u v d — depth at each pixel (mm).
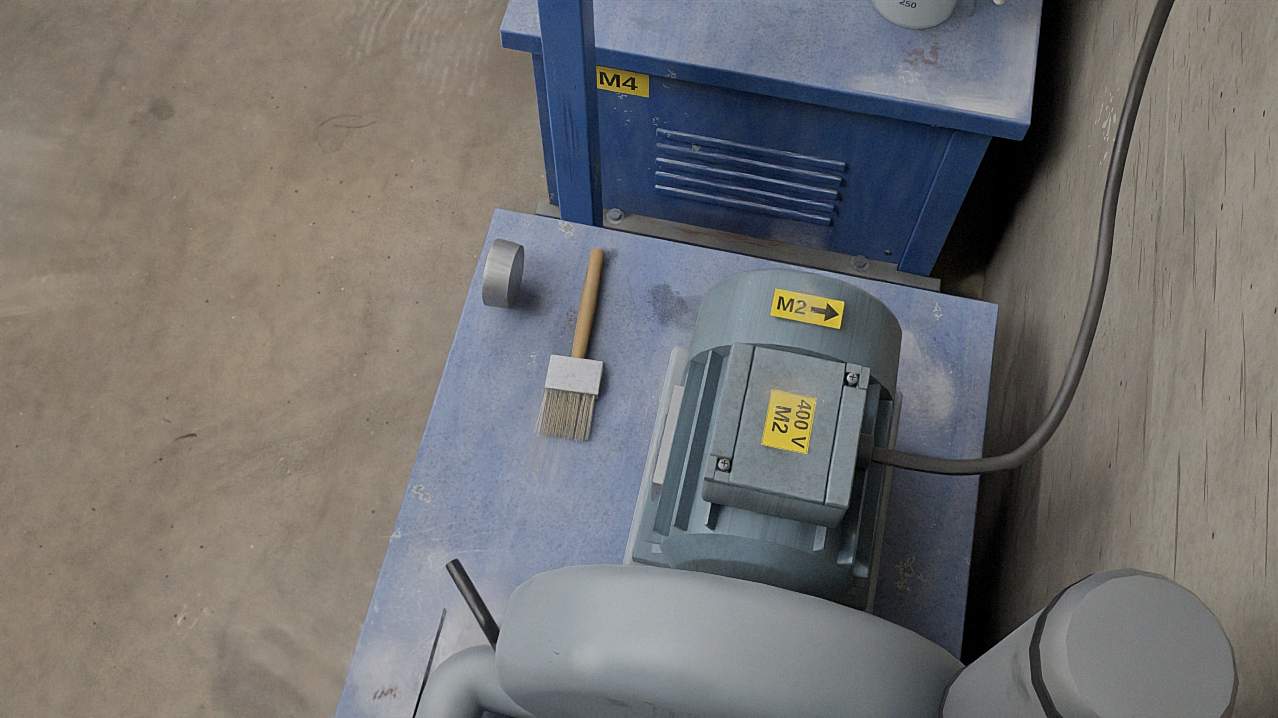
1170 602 536
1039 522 1100
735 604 703
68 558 1466
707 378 885
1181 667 524
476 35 1797
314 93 1754
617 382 1137
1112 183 840
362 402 1551
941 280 1623
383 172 1697
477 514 1083
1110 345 992
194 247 1647
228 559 1465
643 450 1108
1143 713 516
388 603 1050
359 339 1588
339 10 1818
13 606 1441
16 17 1814
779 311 875
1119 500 891
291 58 1780
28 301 1613
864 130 1333
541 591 774
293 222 1663
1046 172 1370
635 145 1456
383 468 1513
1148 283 926
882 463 816
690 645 696
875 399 877
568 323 1163
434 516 1082
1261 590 635
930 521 1080
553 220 1211
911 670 717
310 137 1722
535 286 1180
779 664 689
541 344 1153
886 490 998
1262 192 740
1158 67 1013
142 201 1678
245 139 1720
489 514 1083
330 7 1820
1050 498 1080
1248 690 627
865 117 1312
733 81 1264
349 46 1789
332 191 1684
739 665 688
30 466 1515
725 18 1279
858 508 843
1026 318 1322
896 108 1245
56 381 1564
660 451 893
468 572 1061
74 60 1780
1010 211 1537
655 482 883
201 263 1636
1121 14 1173
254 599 1445
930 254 1514
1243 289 739
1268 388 676
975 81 1245
